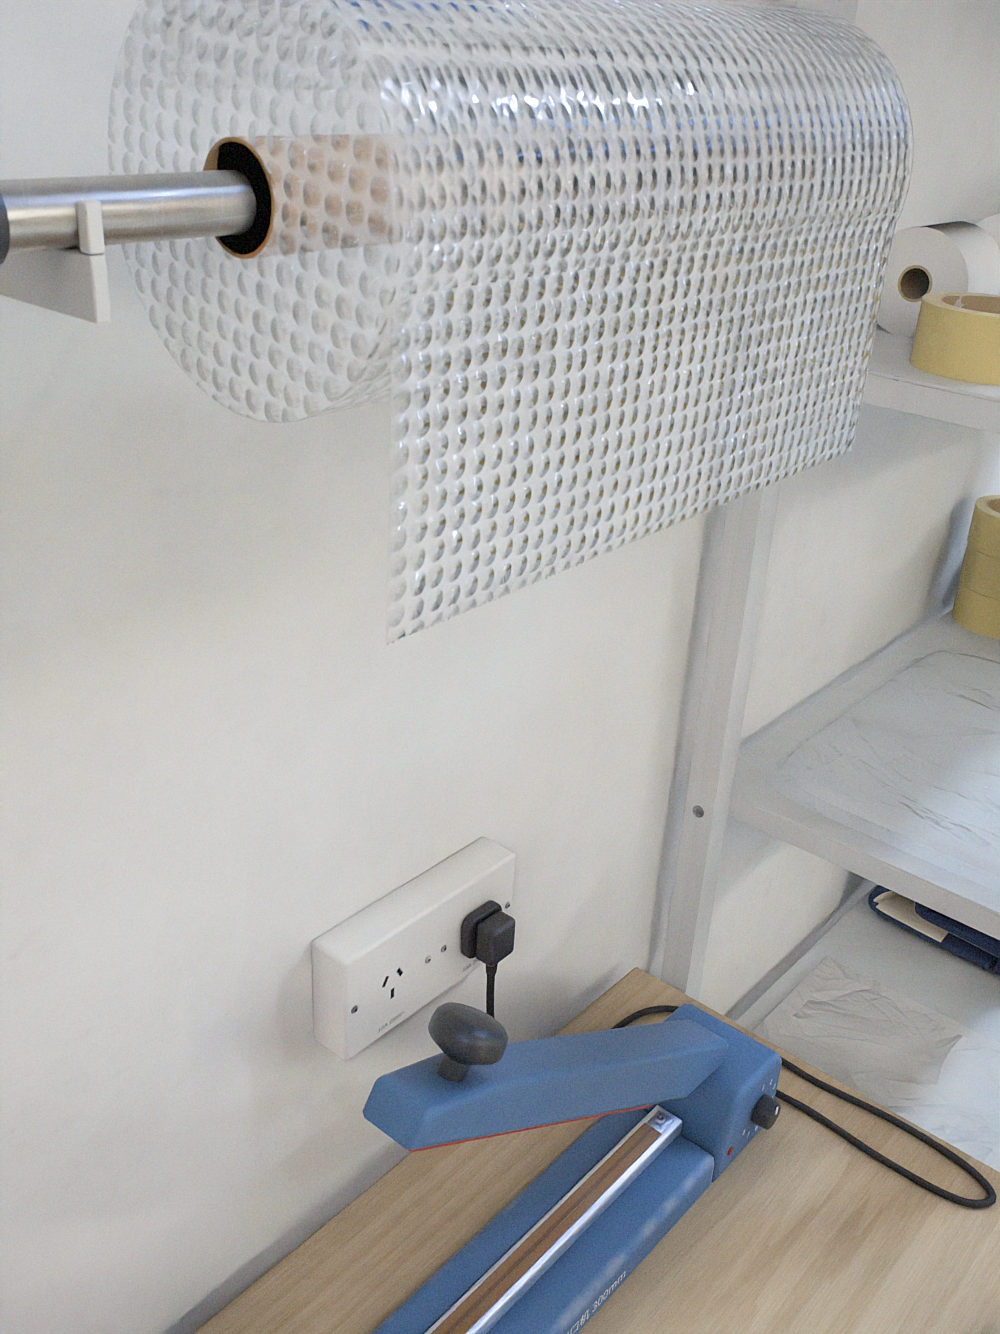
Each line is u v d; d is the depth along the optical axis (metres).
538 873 1.023
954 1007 1.499
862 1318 0.865
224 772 0.708
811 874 1.554
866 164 0.643
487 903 0.904
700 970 1.236
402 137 0.410
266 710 0.717
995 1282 0.897
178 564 0.633
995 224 1.163
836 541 1.267
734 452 0.645
